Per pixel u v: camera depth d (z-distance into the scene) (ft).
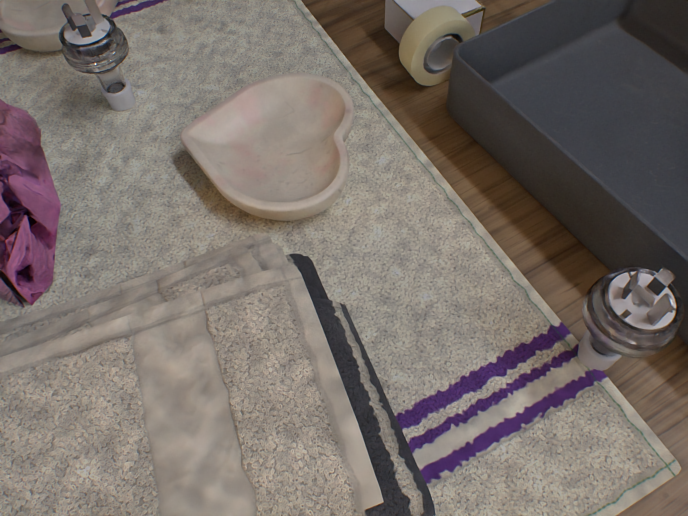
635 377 1.034
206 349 0.931
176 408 0.880
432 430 0.981
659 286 0.855
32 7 1.609
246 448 0.844
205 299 0.982
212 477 0.818
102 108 1.432
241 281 1.002
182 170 1.315
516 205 1.248
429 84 1.447
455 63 1.257
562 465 0.944
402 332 1.080
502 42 1.341
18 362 0.931
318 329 0.950
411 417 0.994
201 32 1.582
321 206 1.175
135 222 1.239
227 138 1.312
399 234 1.201
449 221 1.214
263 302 0.975
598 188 1.054
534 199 1.256
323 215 1.233
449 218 1.219
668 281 0.835
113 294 1.082
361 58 1.525
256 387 0.894
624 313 0.867
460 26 1.340
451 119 1.394
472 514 0.909
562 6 1.370
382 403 0.958
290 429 0.857
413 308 1.107
